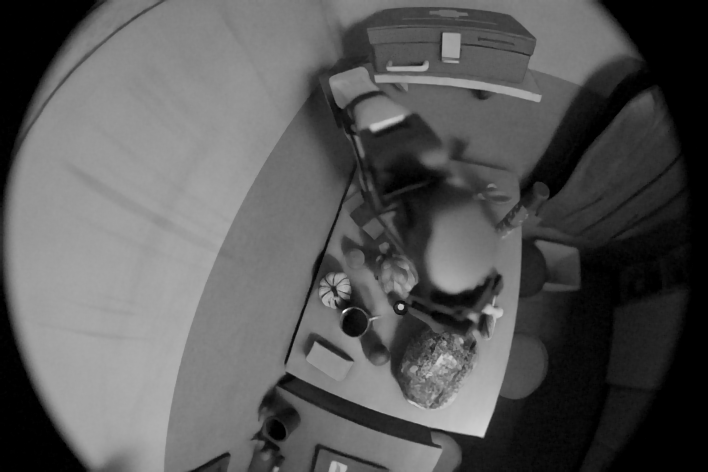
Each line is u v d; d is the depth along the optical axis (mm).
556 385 779
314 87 445
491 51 228
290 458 451
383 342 543
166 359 232
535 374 575
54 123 62
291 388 580
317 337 591
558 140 453
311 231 611
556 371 815
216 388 335
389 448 418
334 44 458
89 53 61
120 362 160
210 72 210
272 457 459
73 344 103
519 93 259
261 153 358
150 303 210
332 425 478
